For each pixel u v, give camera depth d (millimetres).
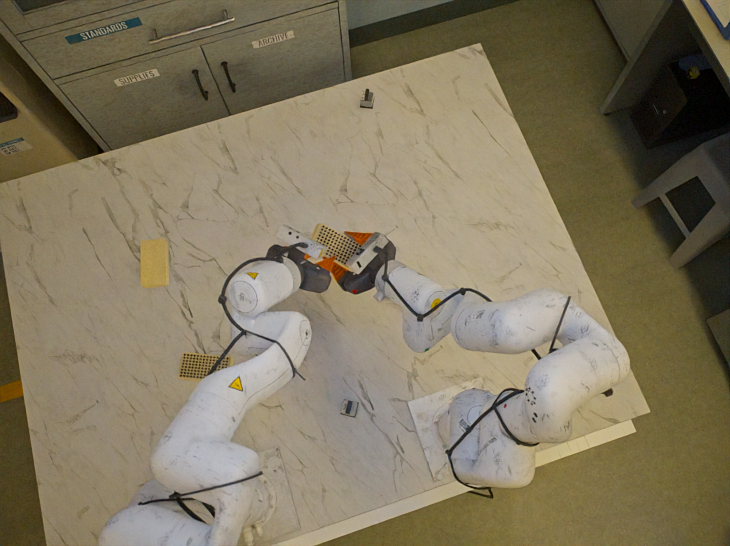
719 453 2139
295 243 1080
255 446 1404
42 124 2003
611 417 1410
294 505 1356
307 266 1117
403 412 1421
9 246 1565
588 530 2072
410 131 1646
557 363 852
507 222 1561
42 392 1450
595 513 2087
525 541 2065
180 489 792
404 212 1574
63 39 1590
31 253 1558
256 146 1640
